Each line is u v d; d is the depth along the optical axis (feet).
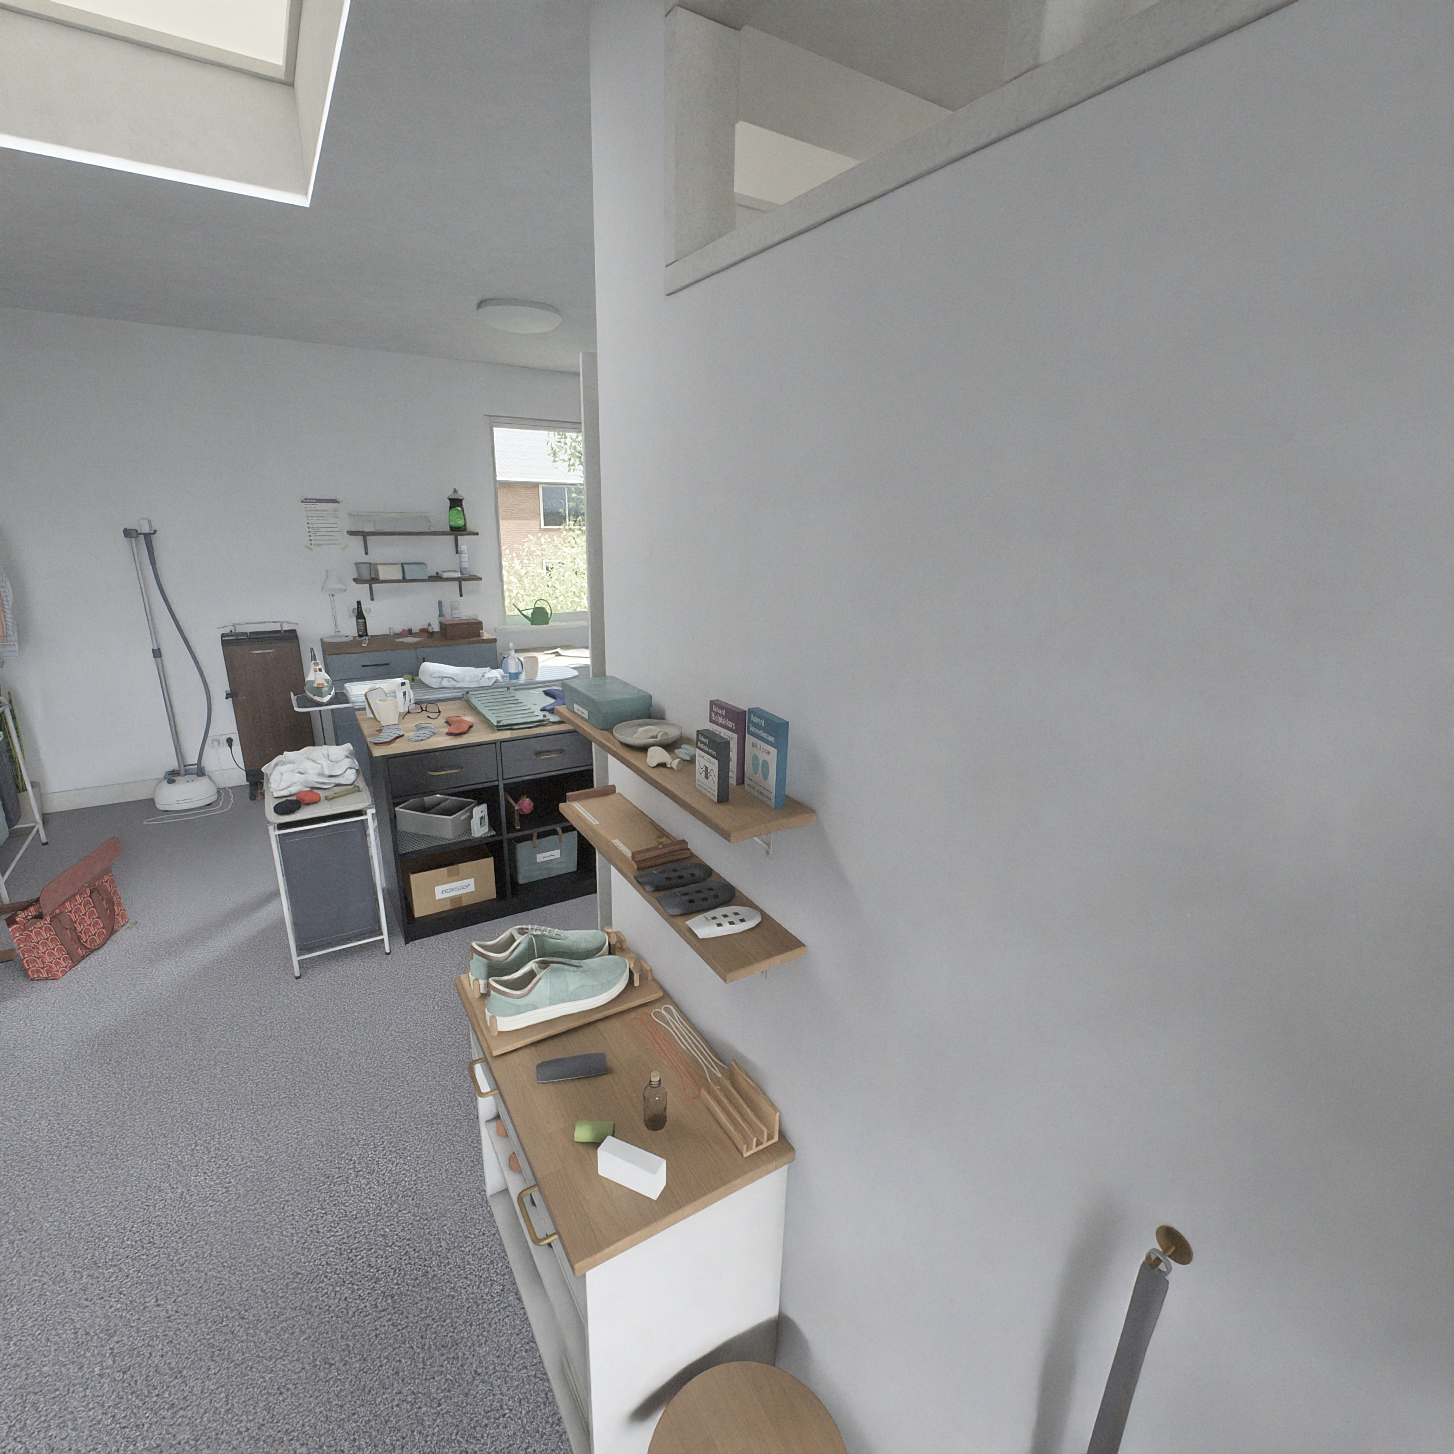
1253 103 1.639
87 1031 8.257
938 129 2.318
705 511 3.878
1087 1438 2.569
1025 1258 2.698
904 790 2.894
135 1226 6.090
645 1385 3.858
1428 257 1.437
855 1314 3.731
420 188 6.805
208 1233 6.048
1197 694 1.915
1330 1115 1.790
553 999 4.733
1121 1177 2.308
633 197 4.061
